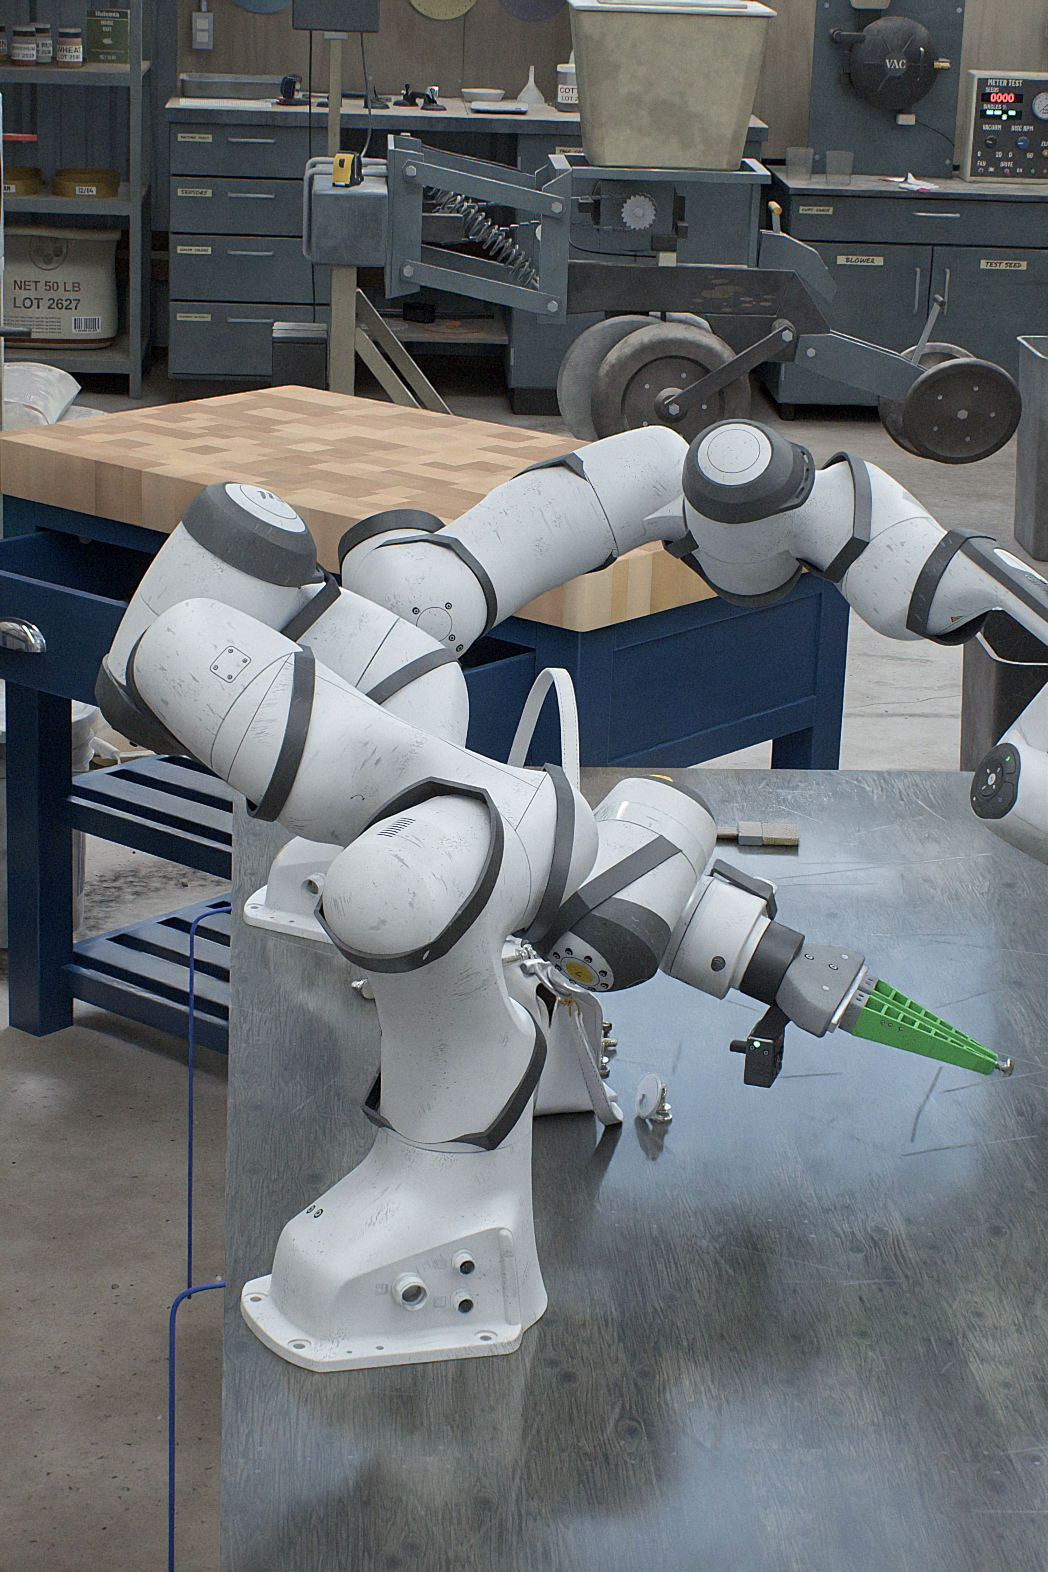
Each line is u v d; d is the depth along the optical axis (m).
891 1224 2.486
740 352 7.959
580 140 9.404
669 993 2.953
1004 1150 2.633
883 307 9.635
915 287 9.622
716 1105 2.701
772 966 2.521
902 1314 2.337
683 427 7.899
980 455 8.055
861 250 9.581
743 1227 2.470
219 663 2.258
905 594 2.877
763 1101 2.714
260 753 2.239
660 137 7.679
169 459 4.380
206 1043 4.555
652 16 7.555
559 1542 2.012
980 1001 2.963
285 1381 2.203
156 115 10.150
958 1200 2.534
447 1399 2.186
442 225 7.720
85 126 10.148
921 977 3.019
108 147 10.169
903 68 9.681
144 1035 4.752
